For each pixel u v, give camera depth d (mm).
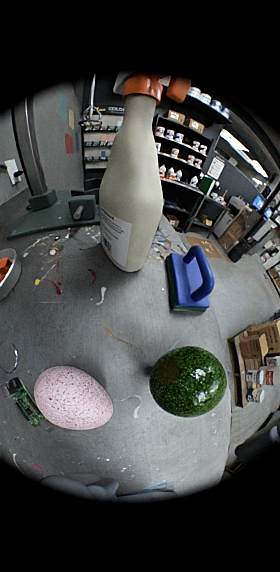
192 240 1844
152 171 61
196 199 1276
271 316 1263
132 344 123
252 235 1423
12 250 136
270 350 543
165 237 238
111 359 112
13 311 114
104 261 179
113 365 108
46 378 55
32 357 93
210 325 145
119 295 153
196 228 2208
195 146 642
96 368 104
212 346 128
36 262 162
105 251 181
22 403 55
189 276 159
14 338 97
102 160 962
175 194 1559
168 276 176
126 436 61
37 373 85
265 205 1205
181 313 151
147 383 101
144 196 74
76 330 122
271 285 1886
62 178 602
